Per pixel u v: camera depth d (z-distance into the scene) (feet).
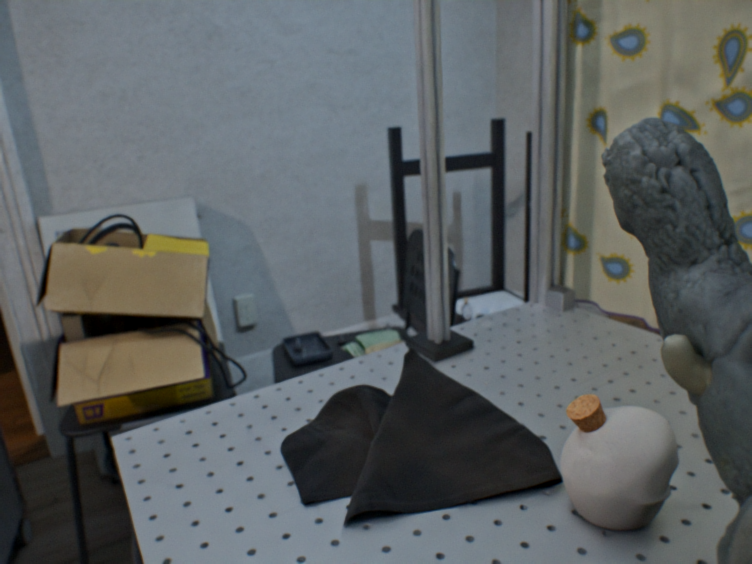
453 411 1.547
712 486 1.294
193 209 5.898
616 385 1.782
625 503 1.123
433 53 1.814
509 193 8.402
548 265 2.439
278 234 6.900
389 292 7.992
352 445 1.489
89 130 5.568
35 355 5.722
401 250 6.826
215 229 6.475
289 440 1.520
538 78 2.242
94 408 3.874
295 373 4.461
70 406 4.156
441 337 2.101
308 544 1.209
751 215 1.776
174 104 5.929
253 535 1.246
